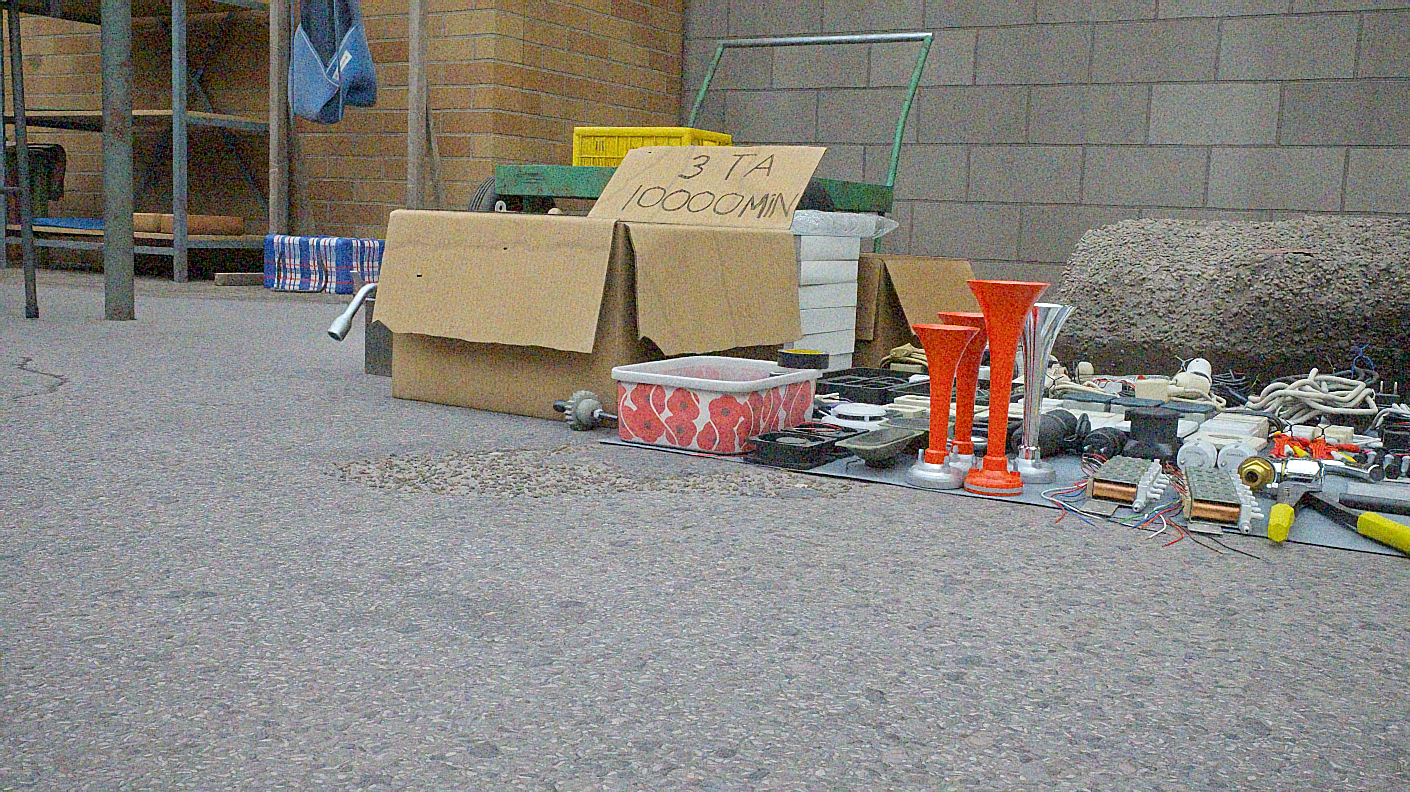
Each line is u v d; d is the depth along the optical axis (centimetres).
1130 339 258.2
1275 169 415.2
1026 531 120.0
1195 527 122.2
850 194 401.7
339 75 411.0
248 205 488.6
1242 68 417.7
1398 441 171.5
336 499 121.5
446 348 183.0
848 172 489.3
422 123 412.7
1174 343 254.2
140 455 138.6
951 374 137.4
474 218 176.9
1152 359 256.3
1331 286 244.9
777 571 102.5
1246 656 86.1
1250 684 80.7
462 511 118.7
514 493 128.2
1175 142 429.8
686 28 519.2
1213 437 159.0
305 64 418.7
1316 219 315.5
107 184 282.2
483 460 144.7
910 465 150.3
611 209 222.7
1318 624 94.2
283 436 153.6
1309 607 98.5
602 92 477.4
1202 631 91.3
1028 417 143.5
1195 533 122.1
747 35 505.8
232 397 182.9
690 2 517.4
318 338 270.4
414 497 123.7
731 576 100.5
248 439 150.6
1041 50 449.3
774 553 108.1
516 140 438.6
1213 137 423.8
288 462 138.1
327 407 177.3
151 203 516.4
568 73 459.2
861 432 156.7
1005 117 457.6
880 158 482.4
